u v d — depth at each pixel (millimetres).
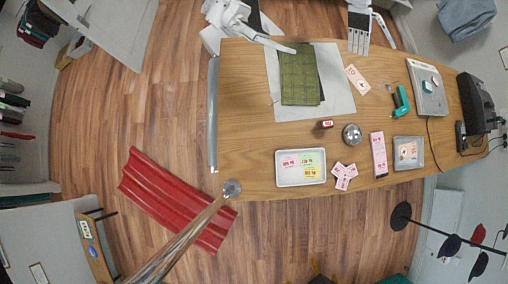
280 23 1677
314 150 623
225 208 1455
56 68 1499
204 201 1442
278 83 652
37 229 465
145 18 1486
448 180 1150
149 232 1450
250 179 619
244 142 631
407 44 1615
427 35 1242
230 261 1439
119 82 1605
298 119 640
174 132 1555
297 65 642
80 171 1491
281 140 633
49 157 1489
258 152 628
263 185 617
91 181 1484
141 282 89
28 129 1035
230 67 659
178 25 1674
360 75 660
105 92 1593
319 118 642
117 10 1010
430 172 624
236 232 1472
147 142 1542
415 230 1462
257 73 657
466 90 600
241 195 613
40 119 1318
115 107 1575
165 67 1619
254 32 407
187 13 1693
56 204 813
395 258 1429
